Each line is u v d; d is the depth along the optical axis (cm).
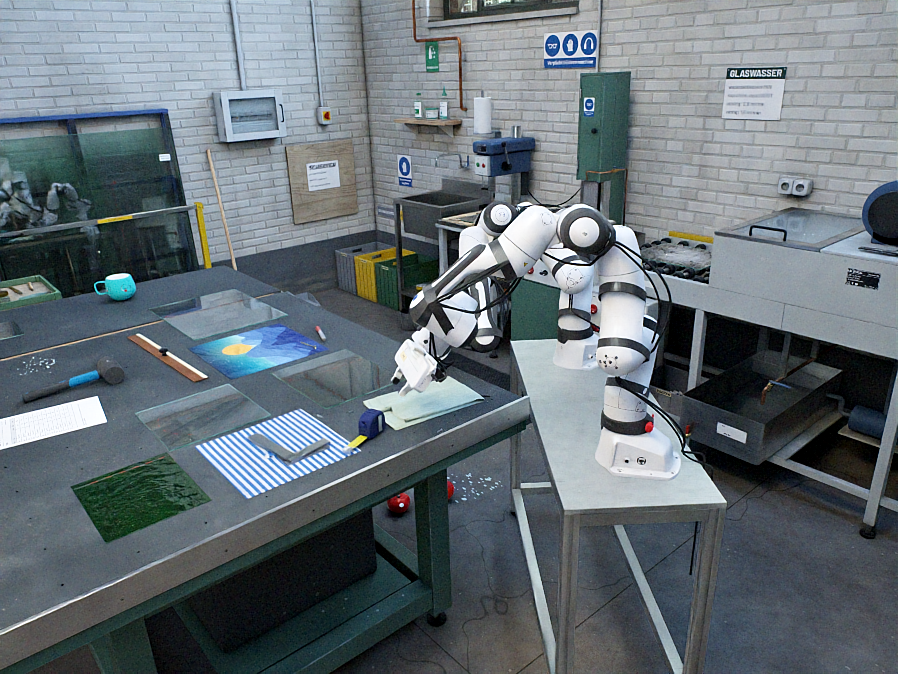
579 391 226.7
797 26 317.2
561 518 171.3
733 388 341.1
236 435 194.4
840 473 317.5
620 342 165.2
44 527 157.6
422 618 242.5
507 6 462.8
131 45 458.7
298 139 553.3
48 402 218.4
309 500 164.0
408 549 277.3
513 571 263.4
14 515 162.4
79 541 152.5
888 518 285.9
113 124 464.4
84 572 142.9
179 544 150.4
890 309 246.7
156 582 143.5
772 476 317.0
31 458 186.5
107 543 151.4
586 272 227.7
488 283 225.7
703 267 326.9
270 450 184.3
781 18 321.7
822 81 315.3
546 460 192.7
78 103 447.7
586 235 158.1
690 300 307.7
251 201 541.5
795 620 236.1
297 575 216.3
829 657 221.3
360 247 613.3
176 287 331.6
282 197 557.6
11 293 334.4
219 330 273.2
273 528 159.4
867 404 337.4
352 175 592.2
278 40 521.8
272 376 231.5
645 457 178.9
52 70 433.9
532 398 223.1
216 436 194.5
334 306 563.6
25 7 416.5
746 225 298.2
